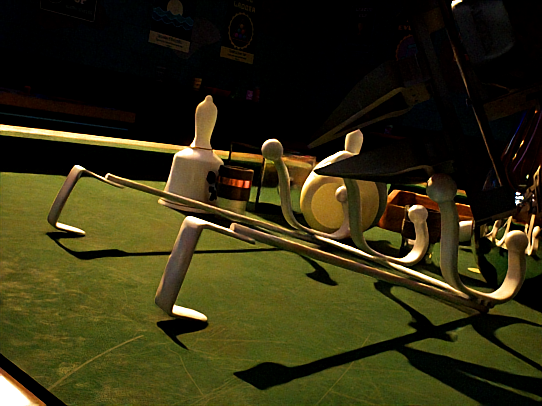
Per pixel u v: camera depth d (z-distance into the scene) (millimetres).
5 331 176
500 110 399
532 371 355
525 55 300
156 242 515
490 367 349
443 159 396
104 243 480
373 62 6207
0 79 4364
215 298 388
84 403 143
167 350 186
